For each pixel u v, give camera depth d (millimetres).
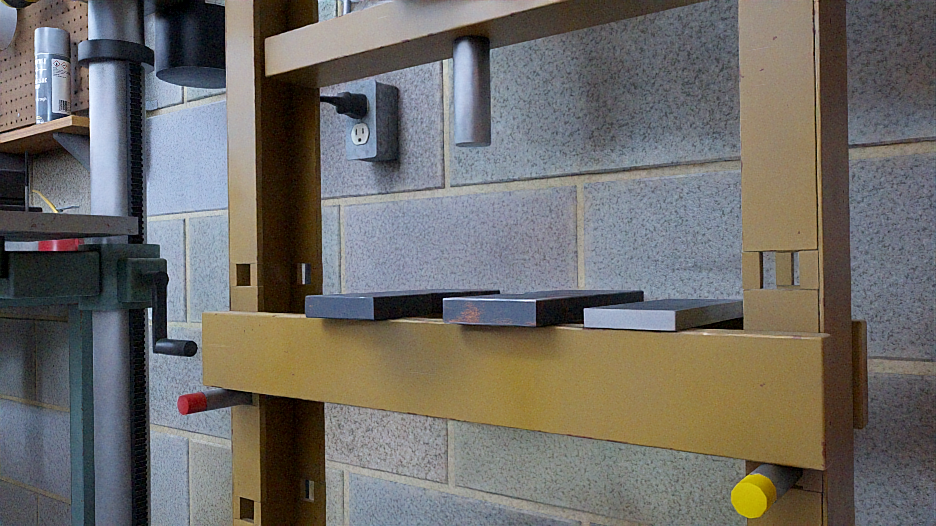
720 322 570
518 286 950
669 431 466
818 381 415
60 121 1423
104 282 1019
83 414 1447
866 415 525
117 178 1040
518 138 948
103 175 1037
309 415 824
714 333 450
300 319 668
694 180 815
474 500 995
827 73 457
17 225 824
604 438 492
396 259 1072
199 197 1355
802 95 447
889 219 704
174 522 1407
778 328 456
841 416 477
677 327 463
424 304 644
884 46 706
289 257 841
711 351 450
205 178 1344
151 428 1460
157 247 1075
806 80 445
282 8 838
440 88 1023
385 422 1087
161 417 1433
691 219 817
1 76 1779
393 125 1059
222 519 1321
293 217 838
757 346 434
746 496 399
